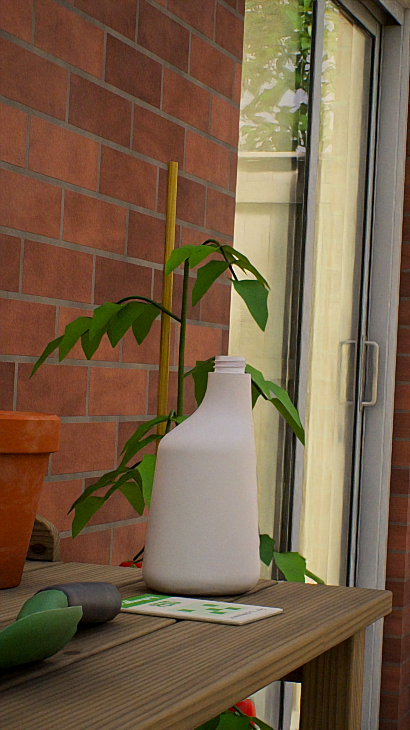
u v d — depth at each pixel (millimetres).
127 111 2226
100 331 1848
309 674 1351
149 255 2332
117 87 2187
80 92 2068
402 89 4241
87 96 2091
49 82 1976
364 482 4219
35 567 1437
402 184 4240
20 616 979
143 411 2337
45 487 2018
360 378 4181
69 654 1003
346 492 4118
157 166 2348
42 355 1820
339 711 1342
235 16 2666
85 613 1049
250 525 1309
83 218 2095
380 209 4222
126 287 2251
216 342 2646
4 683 902
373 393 4179
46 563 1470
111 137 2175
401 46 4224
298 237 3408
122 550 2281
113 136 2181
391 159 4215
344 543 4121
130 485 1876
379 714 4253
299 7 3338
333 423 3954
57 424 1296
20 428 1252
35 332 1969
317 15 3454
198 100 2508
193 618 1165
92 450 2159
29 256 1943
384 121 4224
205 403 1321
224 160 2644
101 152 2144
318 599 1313
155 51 2319
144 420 2342
